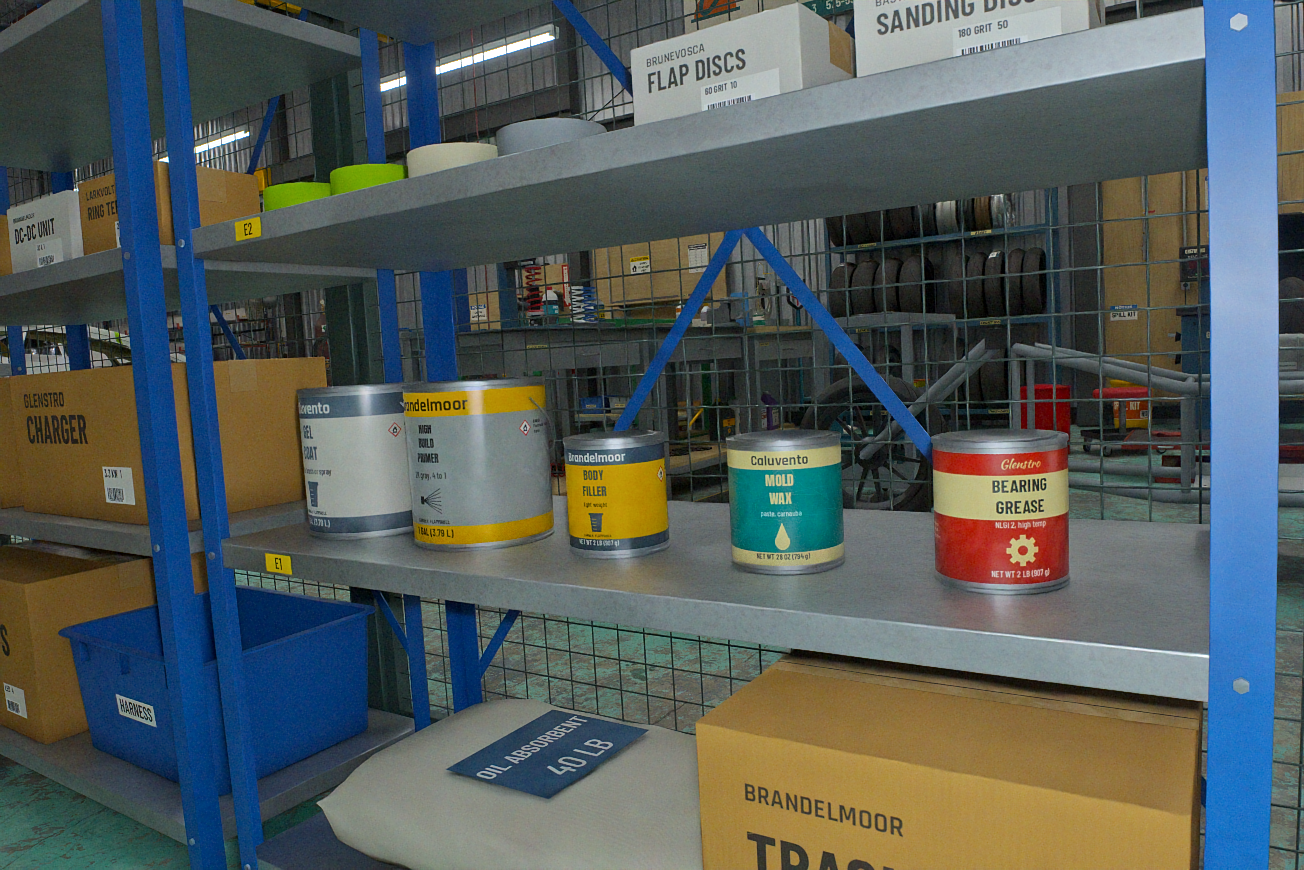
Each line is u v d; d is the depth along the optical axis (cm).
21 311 171.9
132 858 142.2
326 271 144.8
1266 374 52.6
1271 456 52.9
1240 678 54.7
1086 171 89.0
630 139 75.3
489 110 1023.5
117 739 150.9
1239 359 53.3
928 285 792.9
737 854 81.9
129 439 132.9
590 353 396.8
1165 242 687.5
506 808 104.3
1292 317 560.8
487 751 117.7
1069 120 67.2
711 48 77.6
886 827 73.6
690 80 79.1
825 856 77.0
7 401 161.5
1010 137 72.2
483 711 133.7
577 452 94.2
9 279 140.9
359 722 158.5
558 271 1009.4
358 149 164.1
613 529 93.5
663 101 80.9
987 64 59.5
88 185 136.3
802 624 71.4
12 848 146.3
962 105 61.5
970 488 72.8
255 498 144.2
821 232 845.7
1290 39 634.8
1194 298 680.9
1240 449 53.7
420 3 129.4
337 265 132.5
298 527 124.2
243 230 105.4
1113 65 55.5
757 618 73.5
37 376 147.6
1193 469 303.8
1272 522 53.2
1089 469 314.4
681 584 81.9
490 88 1044.4
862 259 827.1
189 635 125.0
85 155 200.0
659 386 451.5
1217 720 55.8
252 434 143.8
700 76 78.5
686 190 88.6
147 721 143.6
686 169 78.5
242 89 162.4
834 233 776.9
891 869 73.7
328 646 152.0
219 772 136.1
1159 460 513.9
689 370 849.3
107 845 146.5
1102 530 93.5
